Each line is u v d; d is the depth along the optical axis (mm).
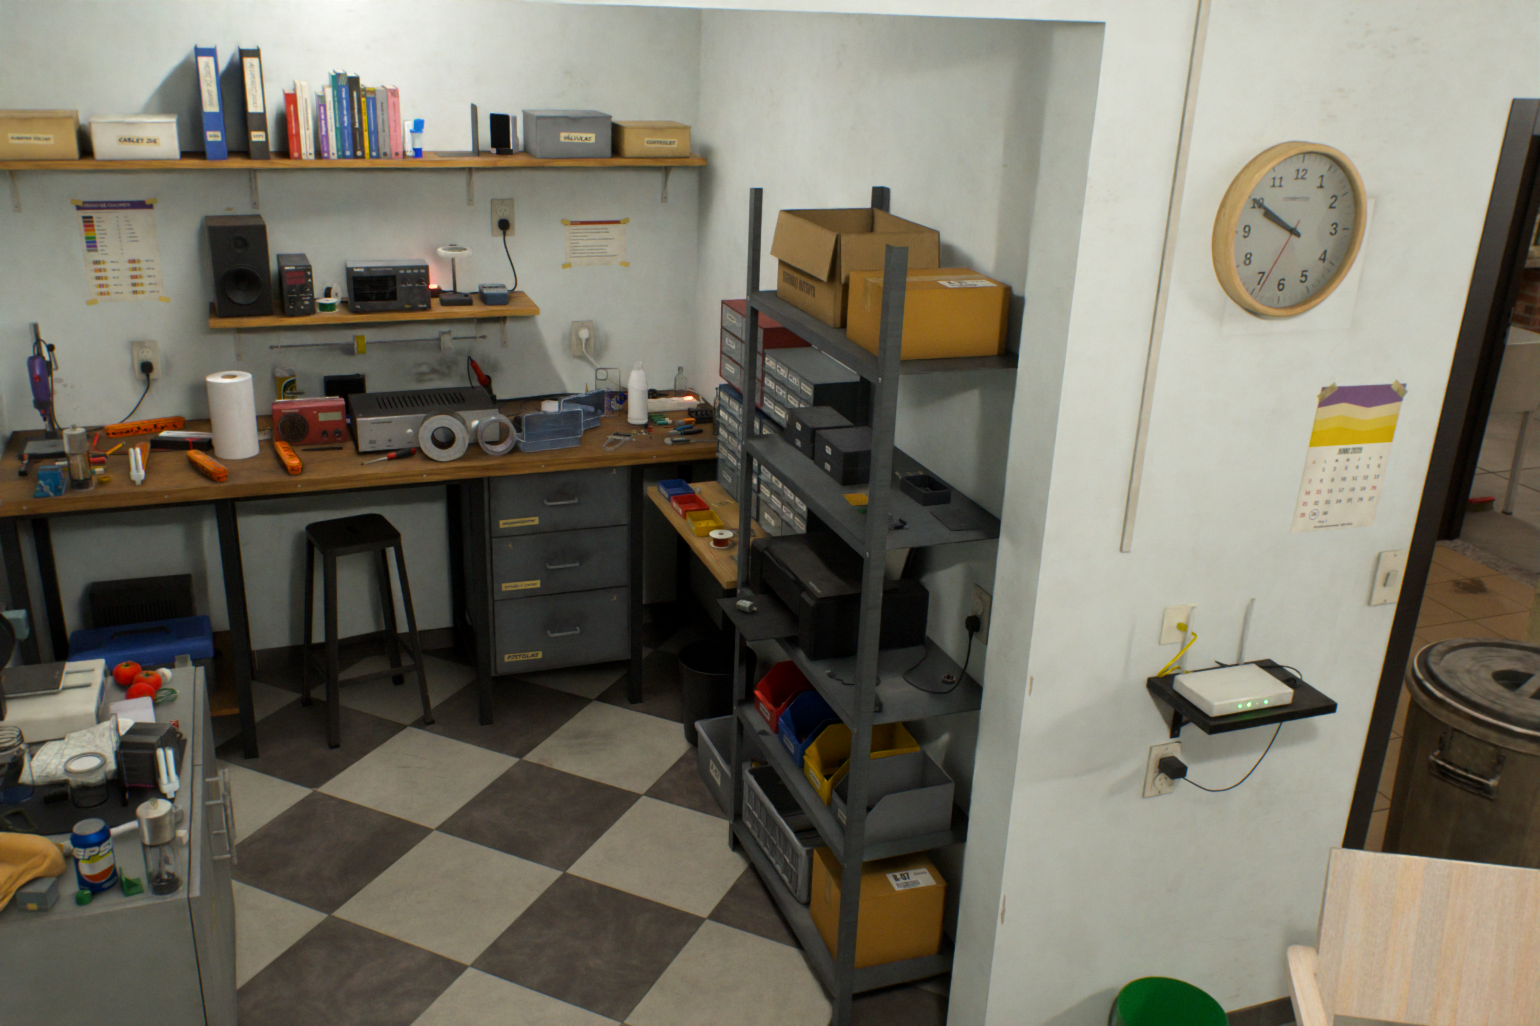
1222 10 2237
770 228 4052
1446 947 2405
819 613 3107
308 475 3905
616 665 4848
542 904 3579
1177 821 2892
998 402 2898
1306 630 2822
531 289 4578
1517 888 2379
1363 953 2425
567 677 4751
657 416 4538
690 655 4407
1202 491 2590
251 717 4139
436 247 4421
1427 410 2718
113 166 3803
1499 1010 2406
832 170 3590
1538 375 6400
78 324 4134
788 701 3503
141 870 2420
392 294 4181
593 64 4387
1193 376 2485
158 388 4279
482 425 4089
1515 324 8805
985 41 2806
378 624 4815
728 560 3701
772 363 3724
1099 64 2198
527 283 4566
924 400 3220
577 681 4727
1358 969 2429
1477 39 2436
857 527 2855
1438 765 3263
